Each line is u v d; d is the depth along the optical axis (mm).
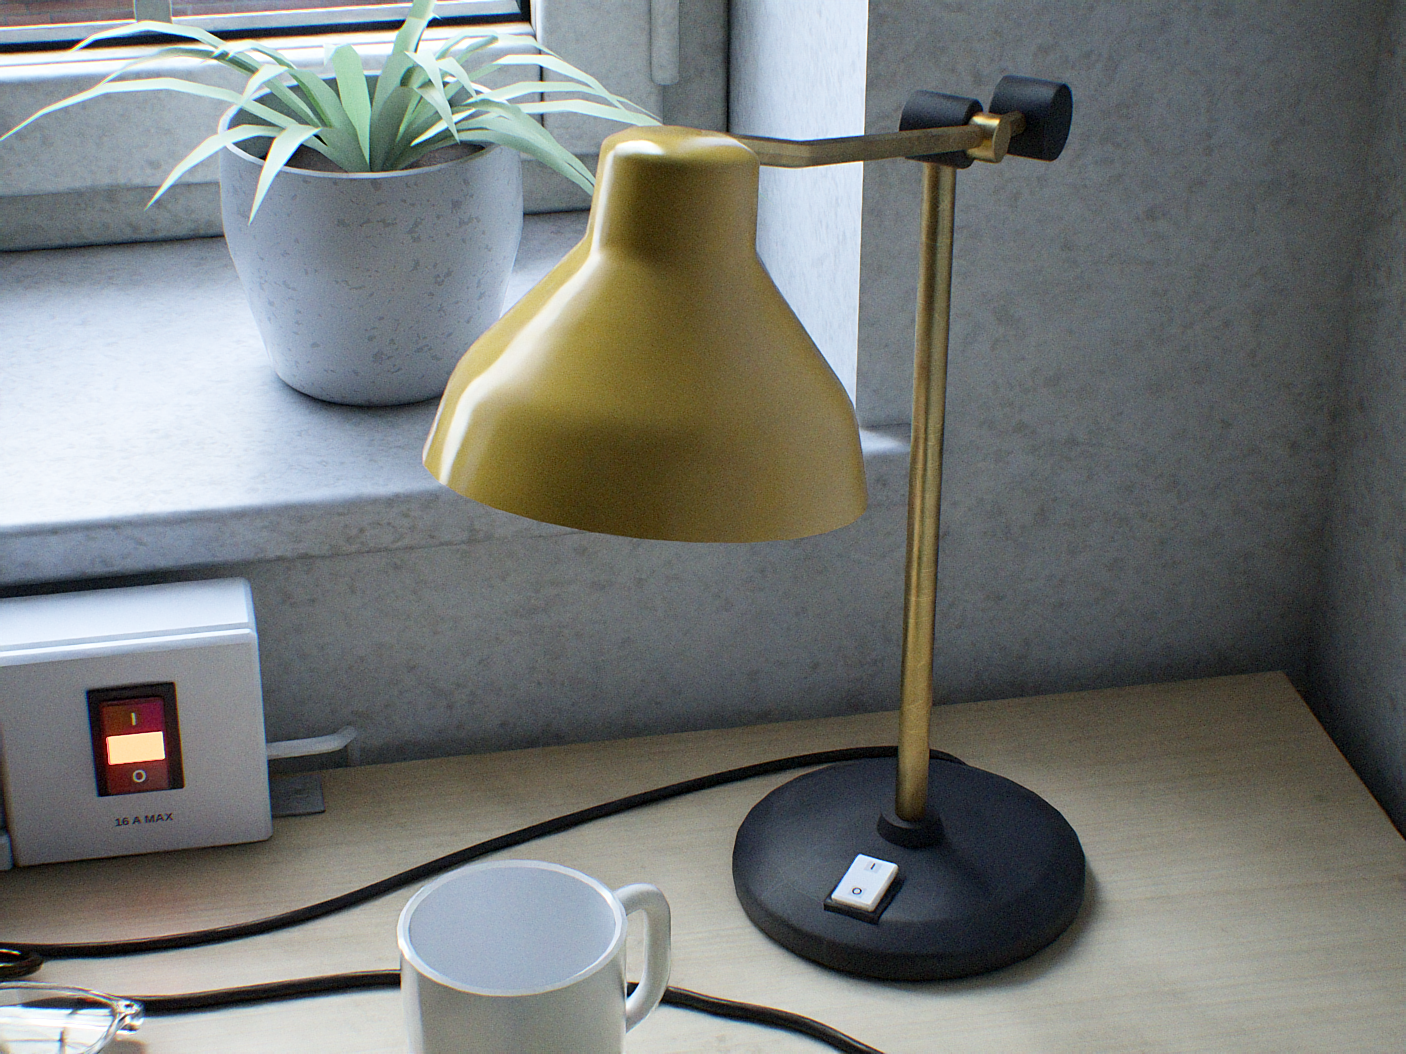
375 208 1280
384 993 1189
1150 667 1427
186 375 1377
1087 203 1304
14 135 1450
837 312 1346
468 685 1356
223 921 1231
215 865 1267
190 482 1283
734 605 1365
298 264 1297
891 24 1247
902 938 1193
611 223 892
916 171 1281
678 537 866
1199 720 1372
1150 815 1304
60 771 1242
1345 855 1277
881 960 1191
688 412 869
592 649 1360
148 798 1257
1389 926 1232
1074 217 1306
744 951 1215
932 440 1155
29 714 1227
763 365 885
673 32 1484
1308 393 1373
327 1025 1171
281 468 1295
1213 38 1280
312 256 1293
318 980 1187
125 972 1201
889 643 1391
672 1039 1164
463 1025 1038
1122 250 1319
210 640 1230
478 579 1332
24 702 1224
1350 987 1196
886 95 1262
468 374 903
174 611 1248
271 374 1379
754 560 1356
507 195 1322
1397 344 1308
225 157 1310
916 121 1092
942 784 1281
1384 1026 1174
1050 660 1414
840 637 1384
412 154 1319
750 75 1486
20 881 1256
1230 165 1310
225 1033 1166
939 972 1193
